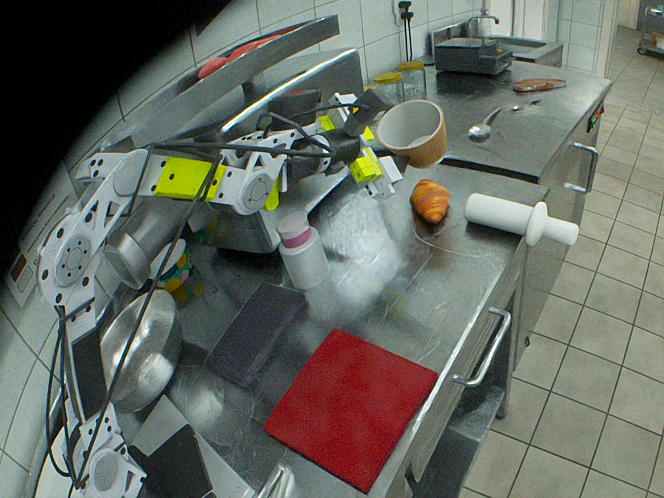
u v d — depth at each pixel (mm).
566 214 1201
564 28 1963
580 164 1127
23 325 329
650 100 2614
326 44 700
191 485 457
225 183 324
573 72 994
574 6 1706
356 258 620
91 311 238
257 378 542
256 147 238
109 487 327
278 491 469
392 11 783
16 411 366
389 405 514
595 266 1733
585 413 1478
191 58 357
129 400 446
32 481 423
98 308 550
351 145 458
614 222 1855
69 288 196
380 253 623
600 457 1422
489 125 792
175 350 498
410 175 707
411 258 618
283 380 541
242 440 509
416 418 522
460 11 1059
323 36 354
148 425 497
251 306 569
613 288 1689
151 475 418
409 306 583
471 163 734
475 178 700
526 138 768
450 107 836
